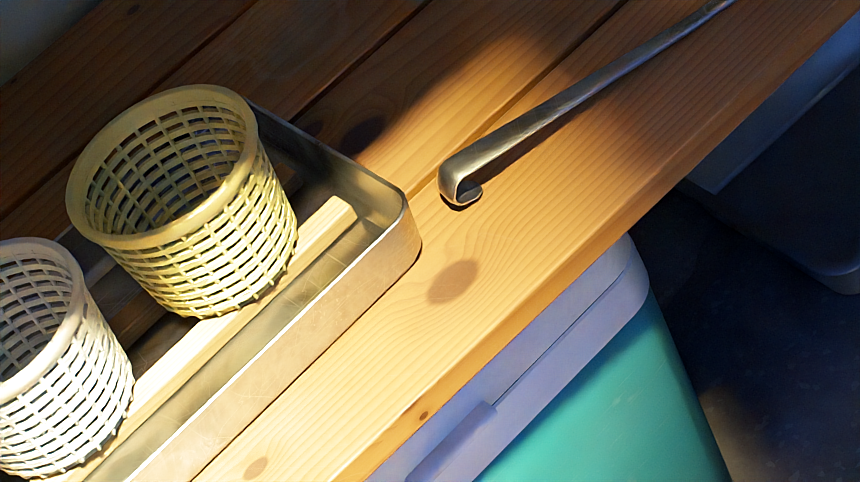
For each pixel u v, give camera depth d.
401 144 1.166
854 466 1.395
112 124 1.112
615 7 1.179
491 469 1.197
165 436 1.076
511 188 1.105
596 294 1.194
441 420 1.150
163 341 1.128
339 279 1.052
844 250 1.526
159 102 1.114
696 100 1.094
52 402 1.028
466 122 1.157
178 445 1.026
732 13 1.130
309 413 1.050
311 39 1.269
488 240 1.085
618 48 1.148
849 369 1.452
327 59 1.249
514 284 1.055
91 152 1.106
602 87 1.112
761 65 1.093
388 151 1.167
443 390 1.037
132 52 1.338
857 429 1.415
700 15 1.130
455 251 1.089
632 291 1.216
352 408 1.040
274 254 1.091
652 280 1.585
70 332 1.014
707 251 1.585
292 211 1.121
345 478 1.019
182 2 1.354
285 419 1.054
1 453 1.047
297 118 1.229
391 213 1.110
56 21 1.413
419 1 1.252
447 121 1.164
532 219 1.082
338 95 1.220
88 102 1.319
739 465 1.433
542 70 1.164
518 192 1.101
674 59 1.124
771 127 1.630
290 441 1.042
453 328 1.051
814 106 1.641
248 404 1.049
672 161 1.074
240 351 1.098
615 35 1.157
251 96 1.254
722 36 1.121
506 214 1.093
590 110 1.122
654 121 1.096
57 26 1.416
